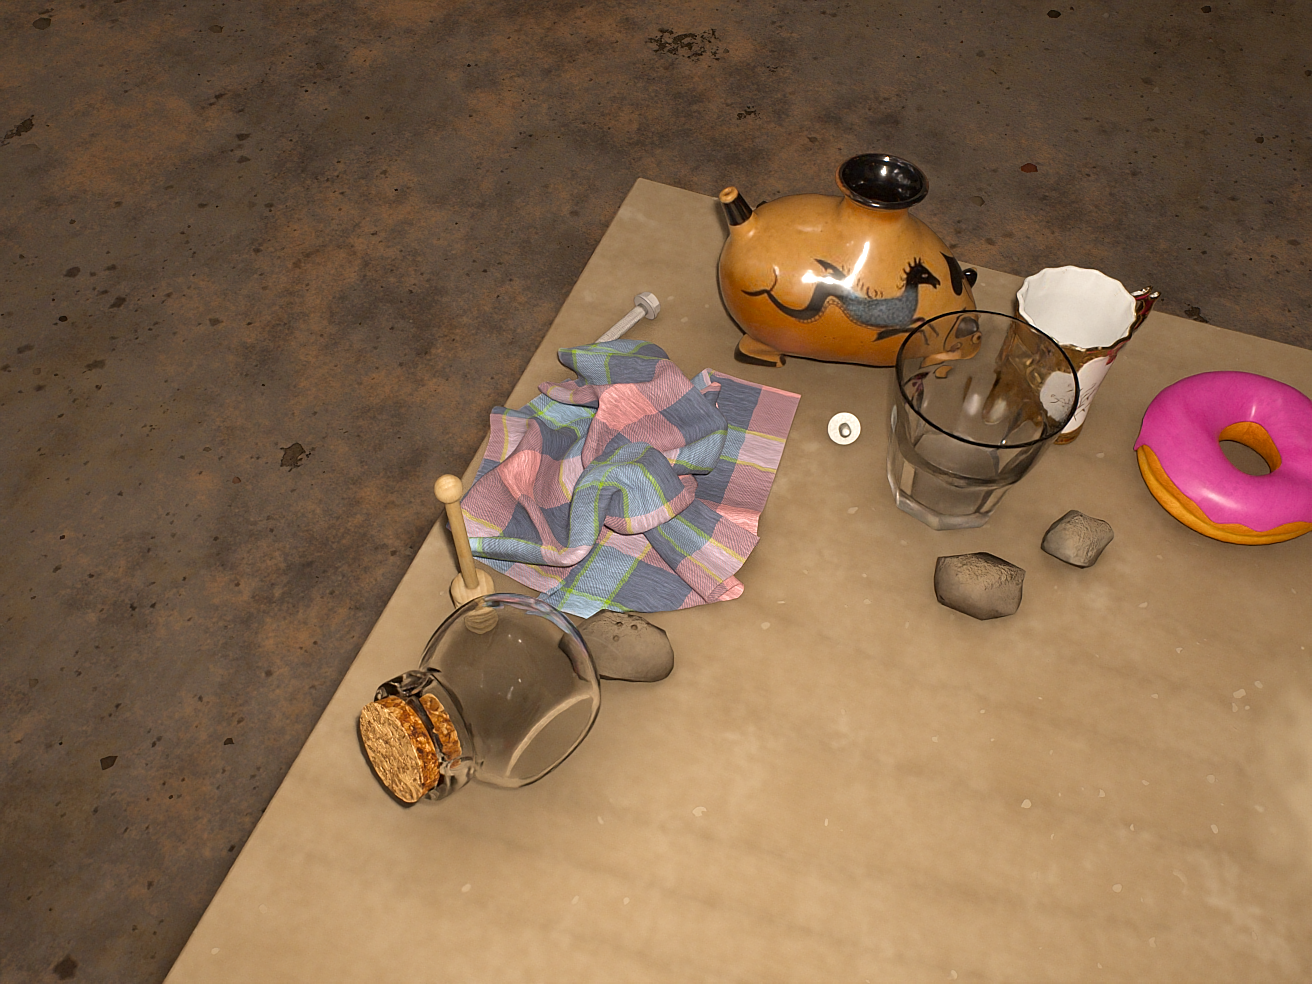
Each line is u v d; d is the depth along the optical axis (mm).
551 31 2108
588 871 493
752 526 587
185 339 1664
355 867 493
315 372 1633
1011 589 557
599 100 1996
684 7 2158
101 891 1219
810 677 547
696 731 530
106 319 1684
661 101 1997
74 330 1671
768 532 594
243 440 1561
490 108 1979
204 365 1637
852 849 500
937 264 602
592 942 477
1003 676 549
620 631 532
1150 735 533
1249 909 489
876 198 603
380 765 471
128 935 1194
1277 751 530
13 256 1754
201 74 2017
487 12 2139
